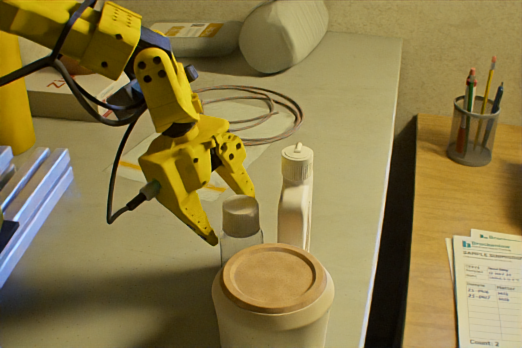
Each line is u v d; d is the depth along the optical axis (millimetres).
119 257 542
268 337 394
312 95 848
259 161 689
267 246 445
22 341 447
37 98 789
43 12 343
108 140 738
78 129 766
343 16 1090
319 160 690
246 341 403
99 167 681
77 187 645
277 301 398
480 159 985
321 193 631
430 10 1041
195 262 536
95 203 618
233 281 414
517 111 1097
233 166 446
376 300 1431
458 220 840
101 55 364
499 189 909
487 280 718
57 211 605
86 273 521
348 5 1077
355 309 482
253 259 436
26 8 336
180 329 464
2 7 331
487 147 1007
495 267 739
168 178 412
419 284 725
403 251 1336
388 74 920
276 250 444
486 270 735
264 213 601
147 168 421
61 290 501
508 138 1058
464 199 886
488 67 1068
